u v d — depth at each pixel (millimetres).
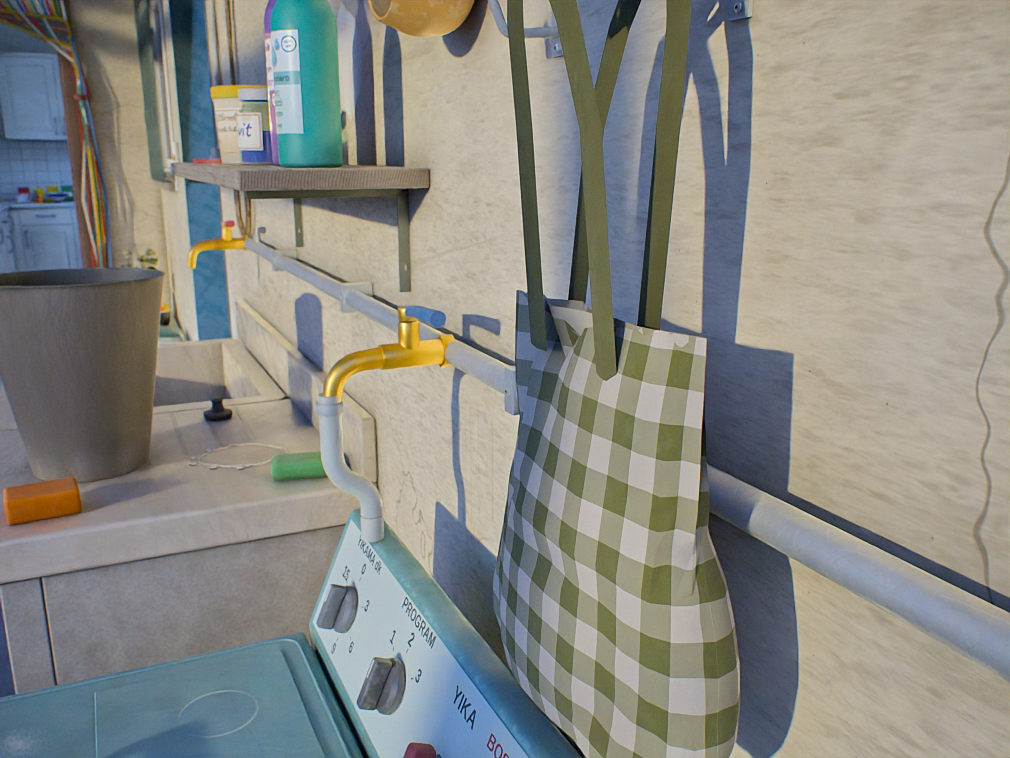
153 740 809
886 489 449
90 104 4297
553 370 557
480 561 978
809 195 476
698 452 431
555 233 740
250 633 1314
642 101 606
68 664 1213
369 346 1293
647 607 453
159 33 4122
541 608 544
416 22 802
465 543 1015
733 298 541
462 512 1013
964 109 387
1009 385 382
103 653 1229
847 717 491
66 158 8172
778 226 500
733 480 512
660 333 446
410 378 1134
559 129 715
